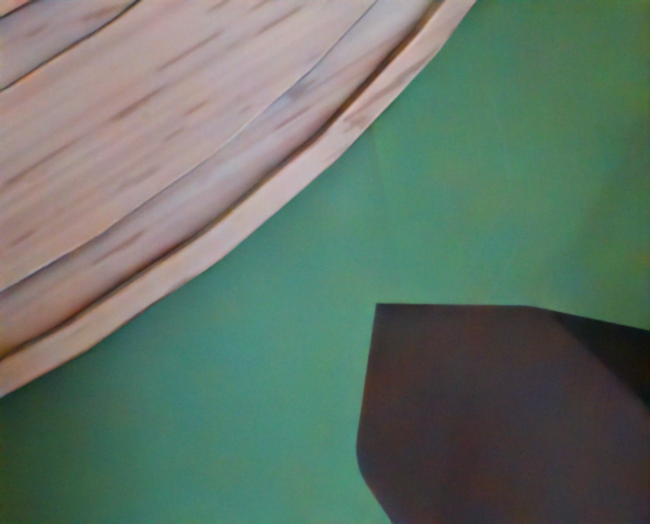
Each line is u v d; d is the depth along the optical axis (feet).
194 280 0.754
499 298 0.832
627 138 0.878
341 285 0.790
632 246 0.875
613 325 0.404
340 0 0.754
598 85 0.872
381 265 0.801
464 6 0.786
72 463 0.720
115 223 0.694
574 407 0.372
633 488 0.349
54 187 0.682
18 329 0.681
